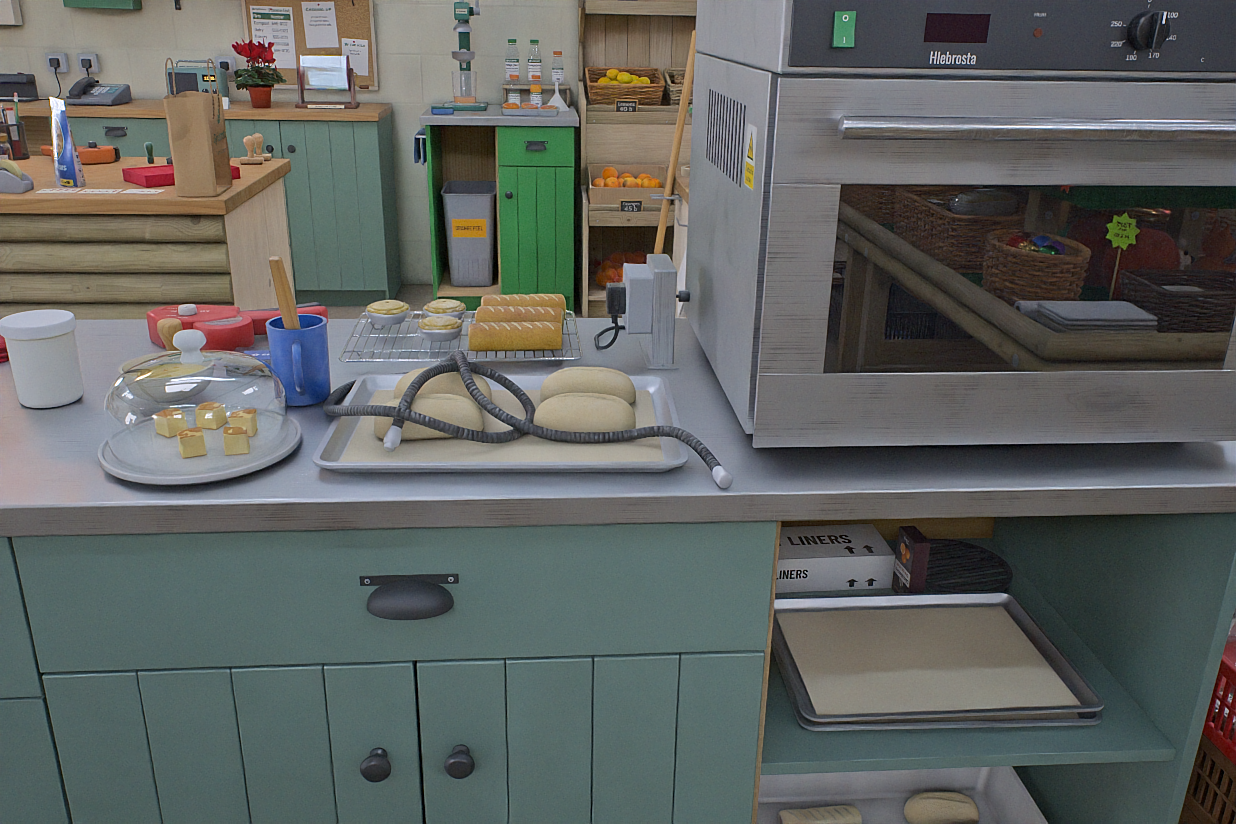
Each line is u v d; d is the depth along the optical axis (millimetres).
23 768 1158
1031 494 1111
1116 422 1156
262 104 4664
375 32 4937
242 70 4595
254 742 1170
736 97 1204
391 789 1208
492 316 1517
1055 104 1024
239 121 4577
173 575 1087
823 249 1058
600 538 1112
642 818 1253
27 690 1123
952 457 1179
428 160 4602
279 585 1101
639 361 1480
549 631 1148
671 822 1259
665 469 1116
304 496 1054
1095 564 1508
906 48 994
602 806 1241
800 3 972
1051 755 1310
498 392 1337
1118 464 1169
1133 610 1414
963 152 1034
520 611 1136
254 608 1109
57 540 1063
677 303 3379
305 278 4847
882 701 1364
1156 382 1142
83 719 1141
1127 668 1430
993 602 1597
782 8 979
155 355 1324
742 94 1169
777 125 1010
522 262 4778
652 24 5006
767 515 1095
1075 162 1046
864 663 1442
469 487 1081
